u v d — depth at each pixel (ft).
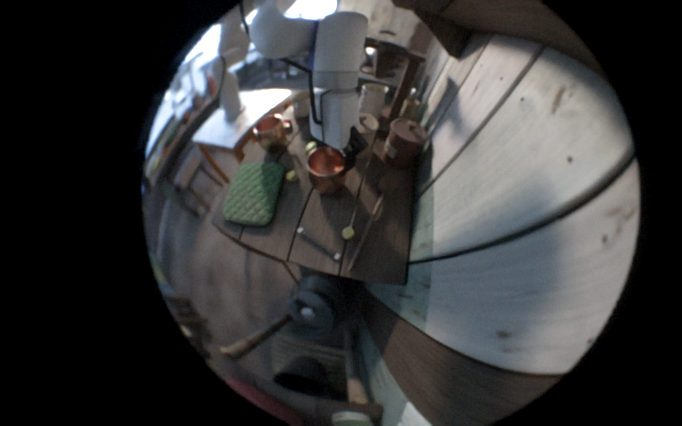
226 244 2.317
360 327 2.301
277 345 1.347
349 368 1.061
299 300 1.460
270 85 5.752
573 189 0.189
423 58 0.923
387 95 2.266
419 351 0.555
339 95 0.619
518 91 0.376
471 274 0.498
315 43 0.408
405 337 0.755
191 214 1.731
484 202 0.548
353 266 0.964
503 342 0.221
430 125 1.460
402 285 1.022
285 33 0.246
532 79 0.284
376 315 1.550
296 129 1.406
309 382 1.004
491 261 0.427
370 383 0.841
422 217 1.136
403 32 2.512
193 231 1.786
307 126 1.468
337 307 1.711
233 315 1.521
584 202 0.173
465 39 0.741
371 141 1.303
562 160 0.226
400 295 1.089
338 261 0.980
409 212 1.324
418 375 0.430
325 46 0.397
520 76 0.350
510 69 0.392
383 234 1.168
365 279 0.973
